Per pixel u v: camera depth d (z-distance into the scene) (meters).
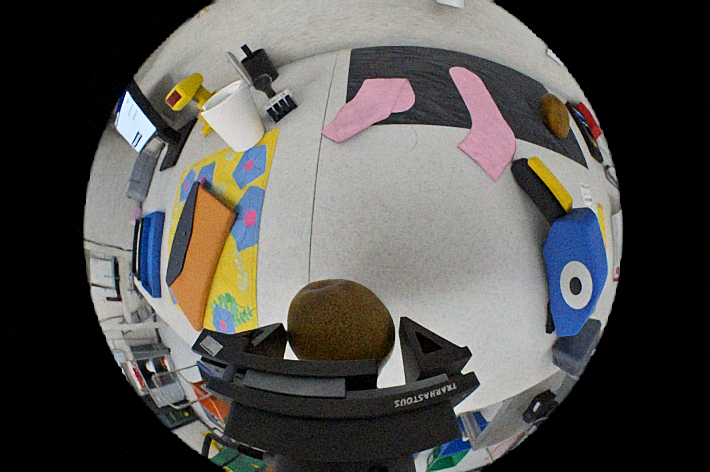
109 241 0.249
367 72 0.251
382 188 0.210
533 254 0.155
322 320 0.094
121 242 0.340
